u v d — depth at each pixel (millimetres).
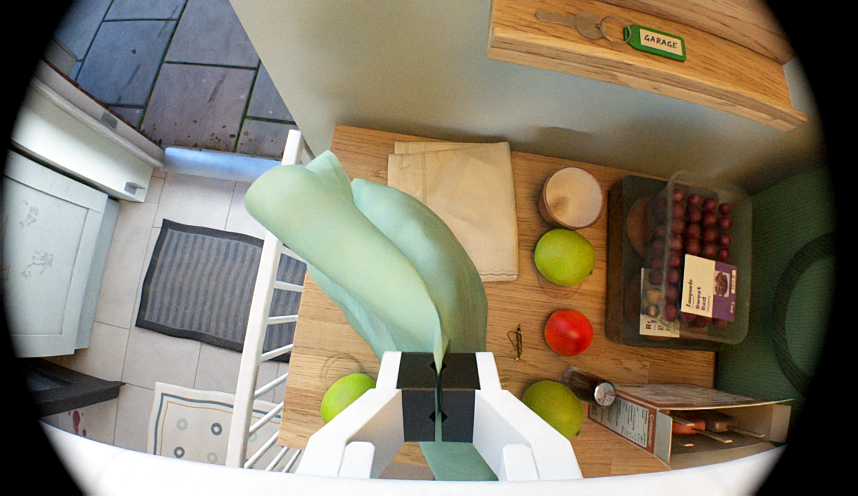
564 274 416
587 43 238
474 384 88
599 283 474
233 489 52
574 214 471
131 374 1242
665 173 530
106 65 1464
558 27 239
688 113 376
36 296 934
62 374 1124
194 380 1255
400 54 362
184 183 1382
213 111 1443
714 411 391
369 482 55
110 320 1272
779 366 356
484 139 517
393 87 422
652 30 241
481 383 88
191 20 1521
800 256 334
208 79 1469
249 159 1409
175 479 53
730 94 229
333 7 308
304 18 325
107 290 1291
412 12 305
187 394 1233
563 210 476
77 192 1062
